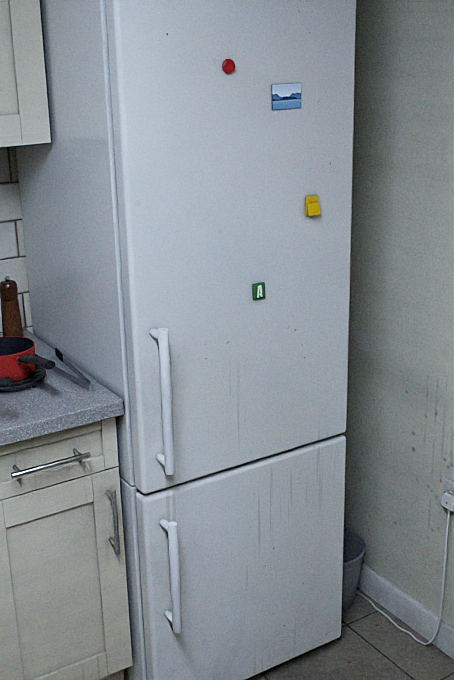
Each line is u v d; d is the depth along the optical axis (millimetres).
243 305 2099
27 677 2189
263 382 2193
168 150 1888
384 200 2461
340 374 2321
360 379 2705
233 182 1994
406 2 2249
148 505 2110
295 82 2009
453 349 2349
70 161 2077
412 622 2696
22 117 2068
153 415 2049
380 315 2570
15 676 2160
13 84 2044
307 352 2241
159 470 2099
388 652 2603
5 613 2097
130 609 2314
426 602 2644
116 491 2170
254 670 2450
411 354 2490
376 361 2625
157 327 1991
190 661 2316
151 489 2102
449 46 2159
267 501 2306
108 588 2235
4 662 2132
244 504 2267
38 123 2091
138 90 1816
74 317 2246
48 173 2207
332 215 2166
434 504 2530
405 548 2679
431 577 2602
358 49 2431
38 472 2051
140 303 1952
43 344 2427
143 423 2041
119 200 1895
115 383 2106
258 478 2269
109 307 2049
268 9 1923
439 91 2215
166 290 1978
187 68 1860
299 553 2419
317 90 2046
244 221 2037
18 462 2018
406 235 2415
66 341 2327
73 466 2088
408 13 2250
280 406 2243
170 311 1998
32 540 2092
